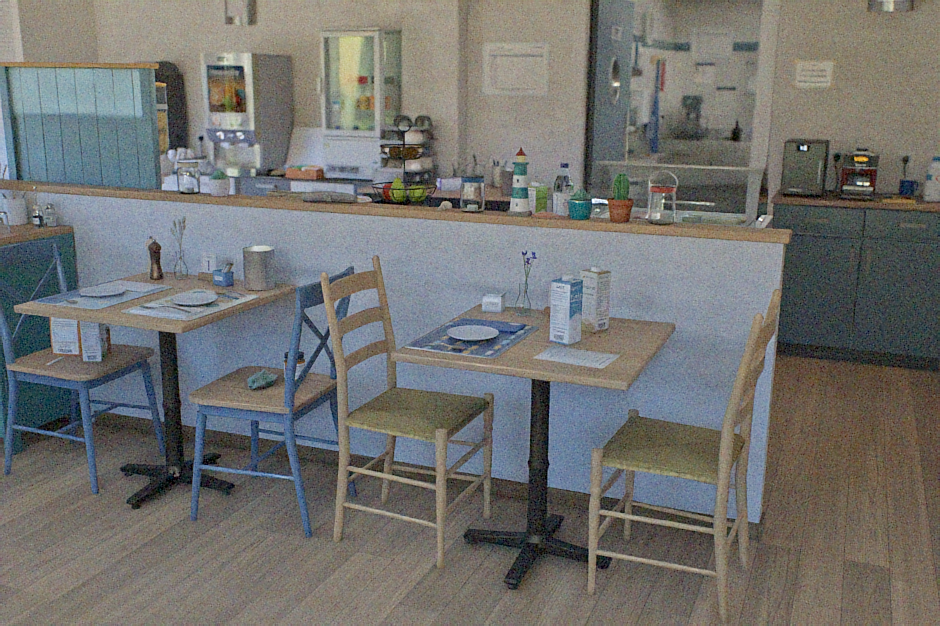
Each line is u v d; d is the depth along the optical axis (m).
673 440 2.963
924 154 5.429
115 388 4.242
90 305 3.320
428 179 6.234
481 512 3.474
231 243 3.845
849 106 5.518
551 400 3.471
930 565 3.138
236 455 3.973
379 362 3.707
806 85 5.577
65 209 4.127
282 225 3.737
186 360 4.060
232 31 6.919
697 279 3.179
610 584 2.990
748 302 3.134
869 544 3.273
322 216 3.661
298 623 2.759
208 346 4.000
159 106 4.119
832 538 3.312
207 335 3.990
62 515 3.421
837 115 5.551
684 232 3.154
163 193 3.912
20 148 4.325
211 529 3.324
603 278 3.026
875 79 5.439
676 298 3.219
